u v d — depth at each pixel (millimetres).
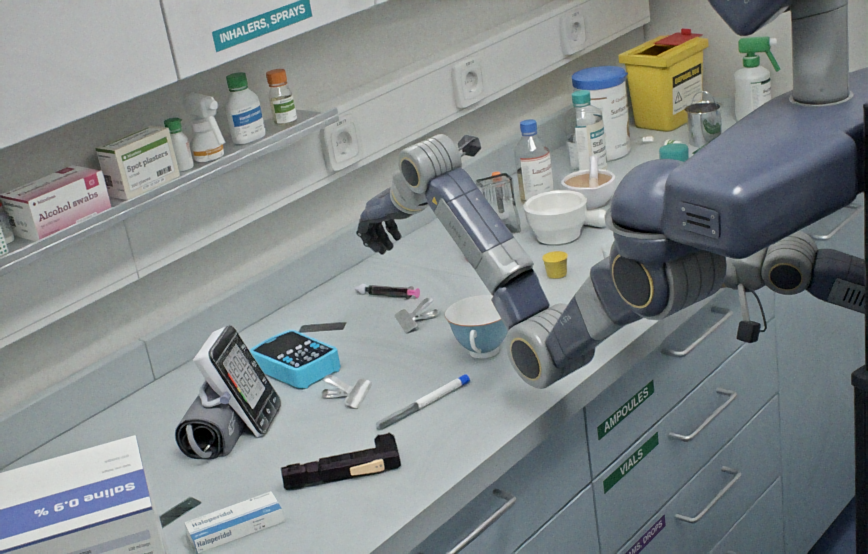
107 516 1392
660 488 2089
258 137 1997
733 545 2342
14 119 1377
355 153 2187
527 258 1685
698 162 1305
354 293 2184
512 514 1770
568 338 1583
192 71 1548
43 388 1862
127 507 1403
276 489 1654
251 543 1552
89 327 1906
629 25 2792
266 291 2139
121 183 1814
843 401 2637
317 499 1619
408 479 1631
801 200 1281
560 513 1866
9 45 1358
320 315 2122
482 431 1711
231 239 2090
